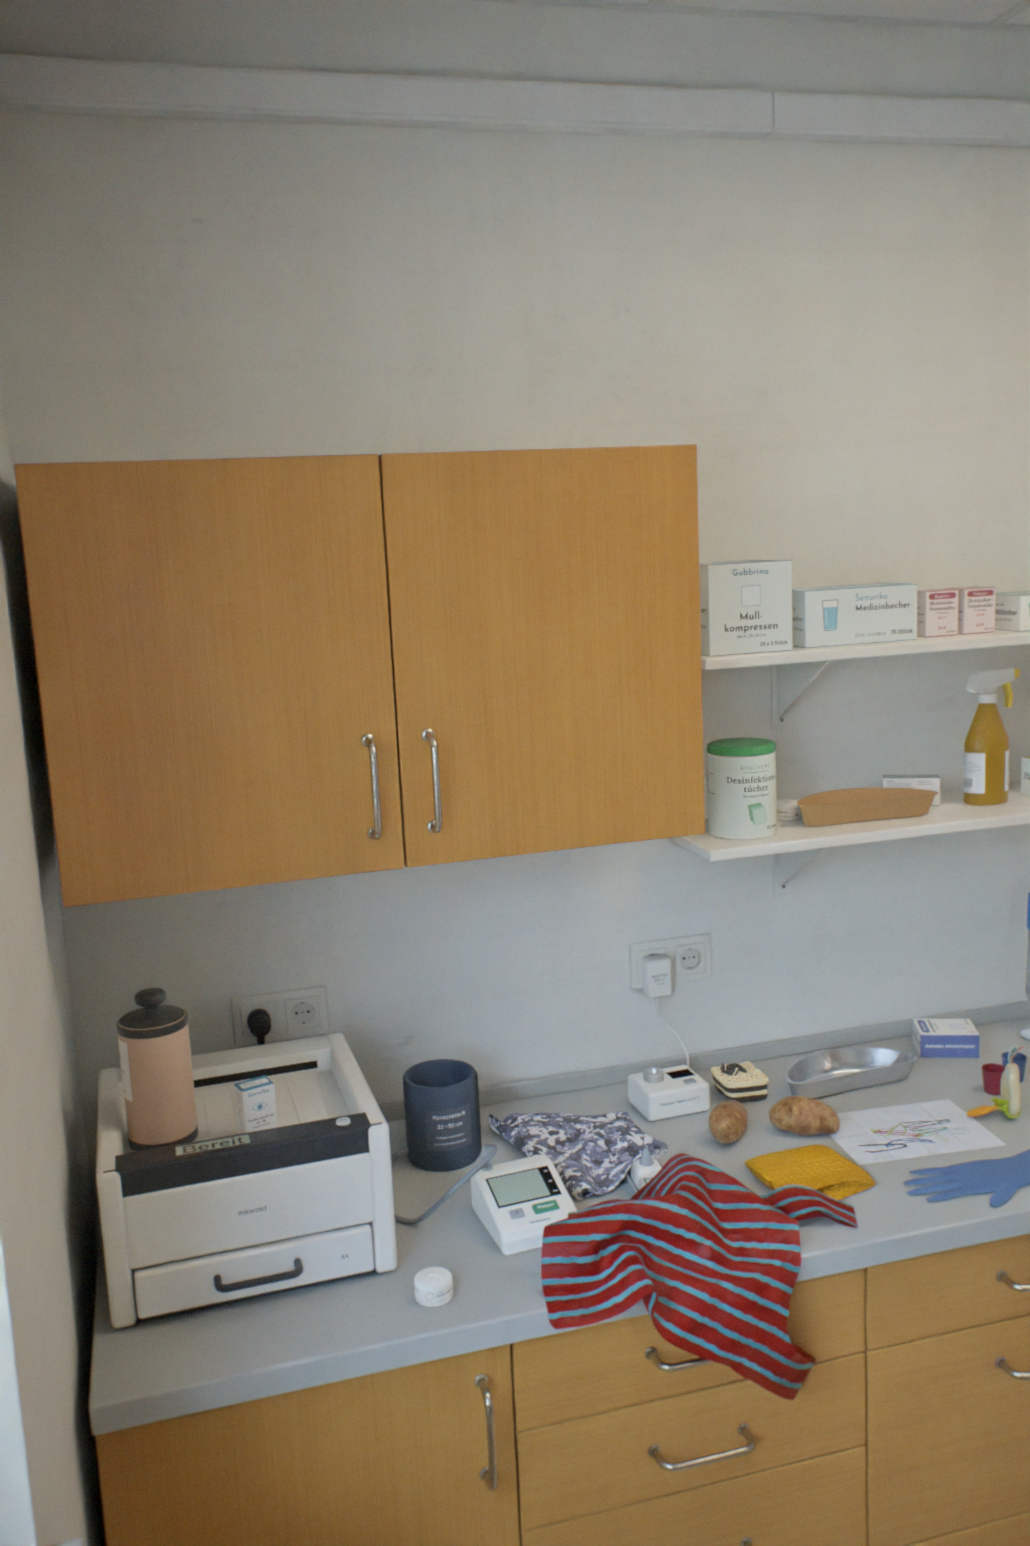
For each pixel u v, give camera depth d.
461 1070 2.049
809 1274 1.716
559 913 2.215
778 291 2.150
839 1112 2.115
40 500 1.595
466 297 2.014
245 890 2.063
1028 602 2.156
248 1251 1.643
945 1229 1.764
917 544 2.291
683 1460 1.737
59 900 1.971
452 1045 2.199
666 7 2.011
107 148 1.848
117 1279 1.602
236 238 1.911
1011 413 2.302
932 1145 1.990
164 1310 1.619
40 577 1.608
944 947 2.437
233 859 1.727
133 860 1.692
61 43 1.813
